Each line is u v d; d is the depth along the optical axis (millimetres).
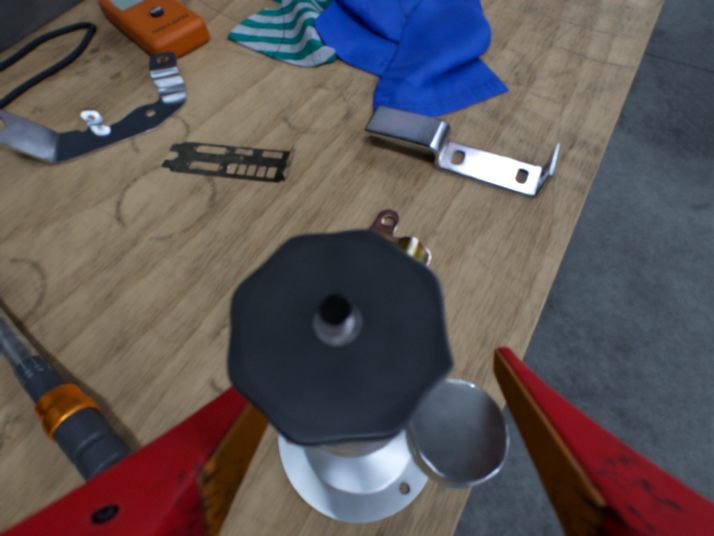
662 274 1273
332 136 375
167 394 266
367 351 71
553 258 305
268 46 441
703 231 1344
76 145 376
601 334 1186
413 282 77
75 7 496
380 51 430
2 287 309
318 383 69
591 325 1201
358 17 444
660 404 1088
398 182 346
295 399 67
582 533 67
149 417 259
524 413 96
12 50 457
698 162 1488
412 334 72
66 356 280
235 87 413
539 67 412
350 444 107
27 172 366
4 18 443
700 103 1635
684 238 1334
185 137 380
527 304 288
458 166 347
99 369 275
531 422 91
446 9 441
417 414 110
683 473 1008
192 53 443
